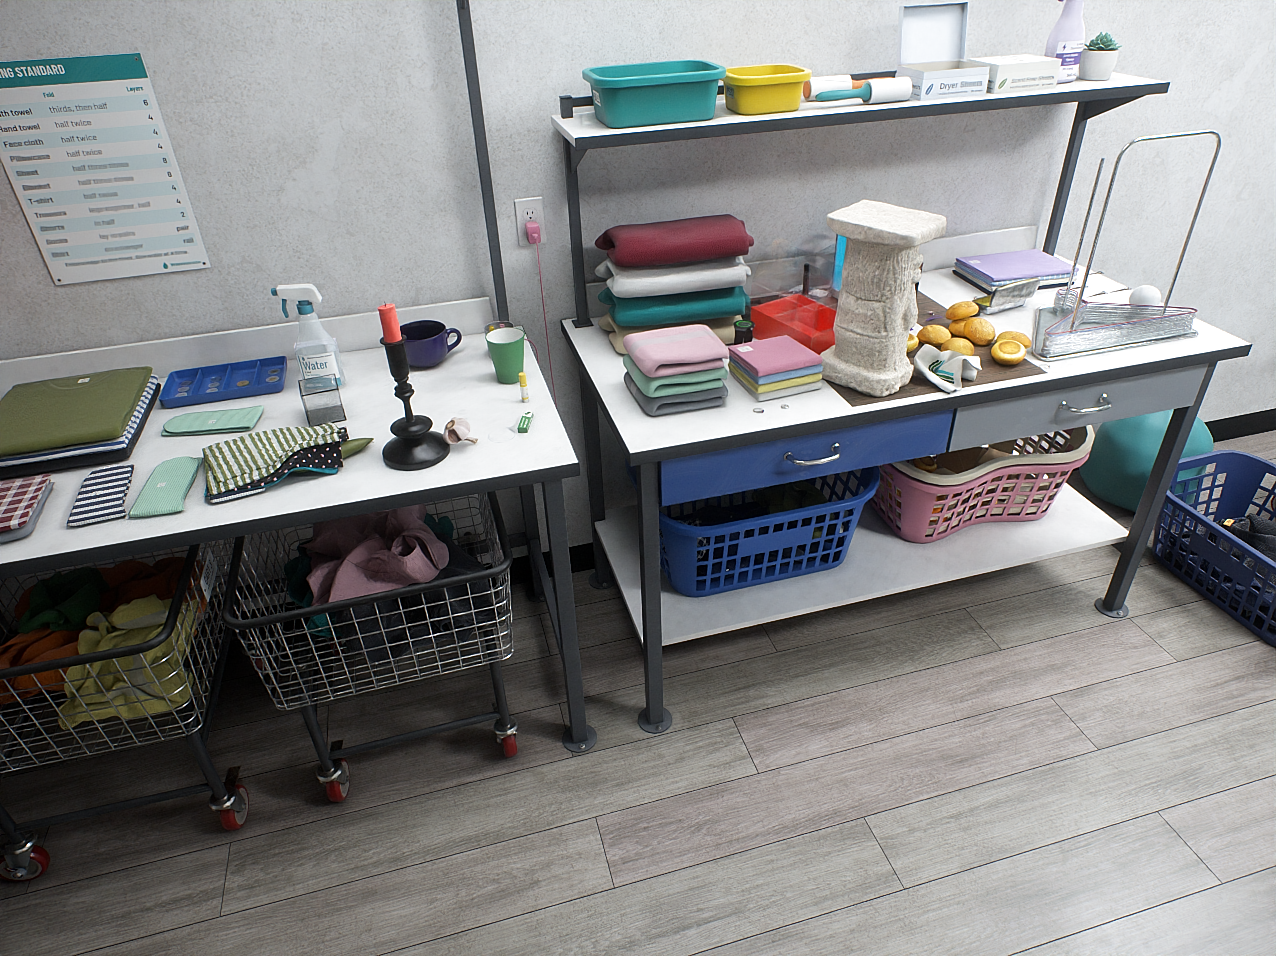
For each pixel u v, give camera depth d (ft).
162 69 5.509
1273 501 9.095
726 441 5.472
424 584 5.323
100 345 6.312
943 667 7.449
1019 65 6.303
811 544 7.435
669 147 6.674
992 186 7.653
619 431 5.553
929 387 5.909
